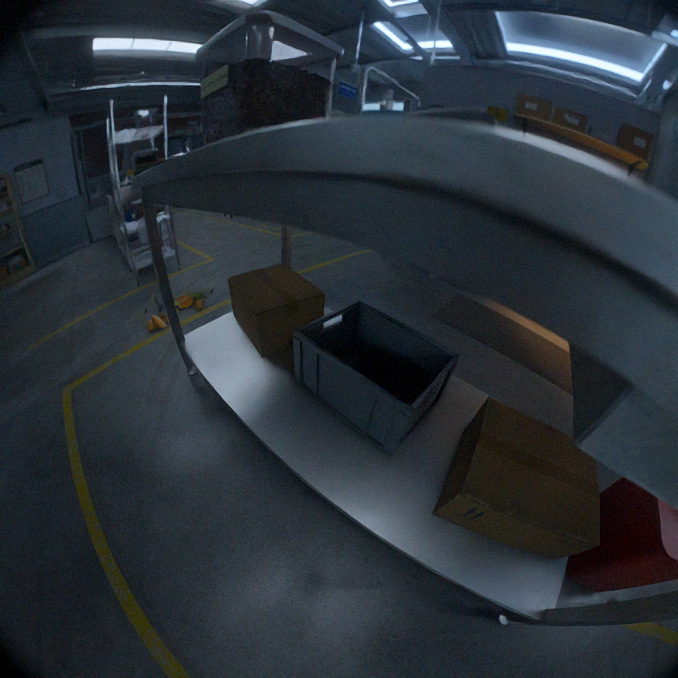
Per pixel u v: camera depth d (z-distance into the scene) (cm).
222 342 99.2
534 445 53.6
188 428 86.9
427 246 16.1
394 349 89.6
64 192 211.9
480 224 13.0
